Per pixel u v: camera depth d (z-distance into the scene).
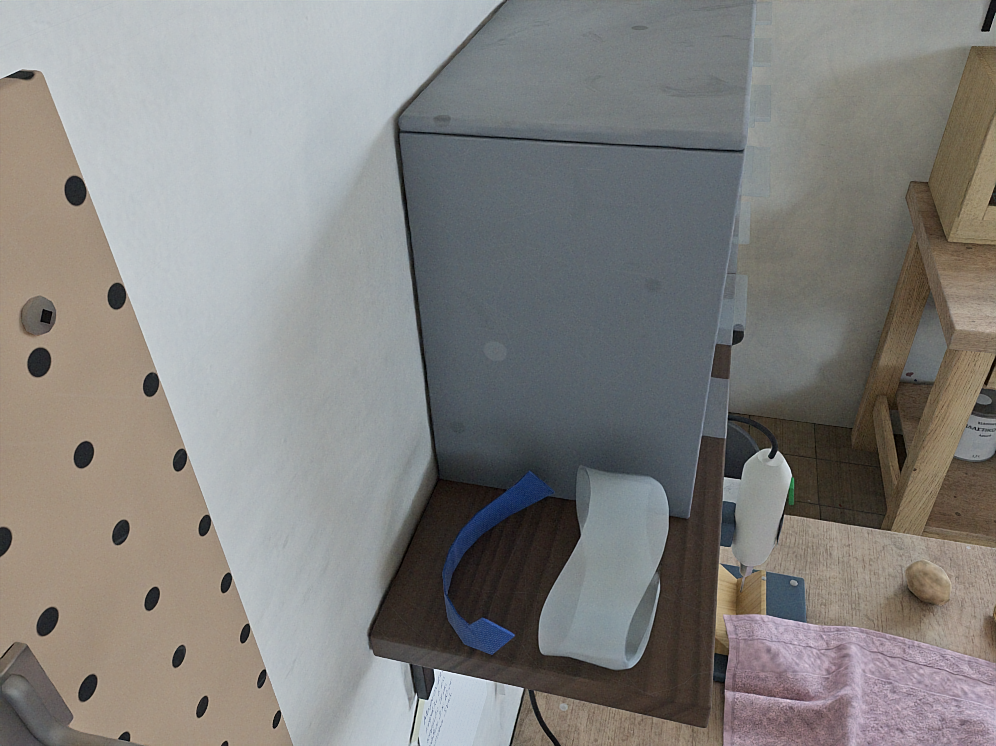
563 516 0.503
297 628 0.358
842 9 1.978
